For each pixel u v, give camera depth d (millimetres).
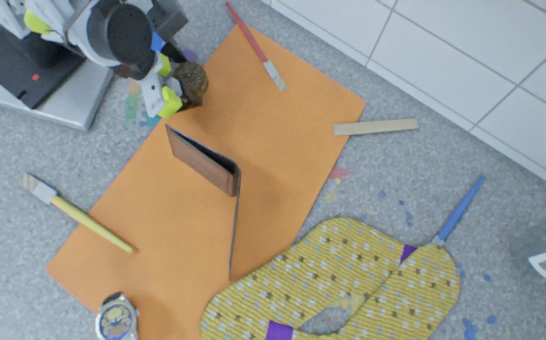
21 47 541
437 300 528
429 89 625
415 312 516
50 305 478
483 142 637
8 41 560
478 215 587
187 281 503
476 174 613
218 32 660
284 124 604
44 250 501
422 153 617
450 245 565
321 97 630
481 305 537
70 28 401
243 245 528
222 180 505
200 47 645
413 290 525
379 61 642
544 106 532
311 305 504
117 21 397
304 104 622
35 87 555
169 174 553
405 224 569
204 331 479
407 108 645
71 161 548
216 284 505
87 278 491
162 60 515
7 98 554
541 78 506
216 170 490
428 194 591
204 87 591
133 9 408
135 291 491
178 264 509
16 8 471
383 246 548
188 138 482
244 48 649
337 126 609
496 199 601
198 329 483
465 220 582
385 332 505
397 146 616
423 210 580
